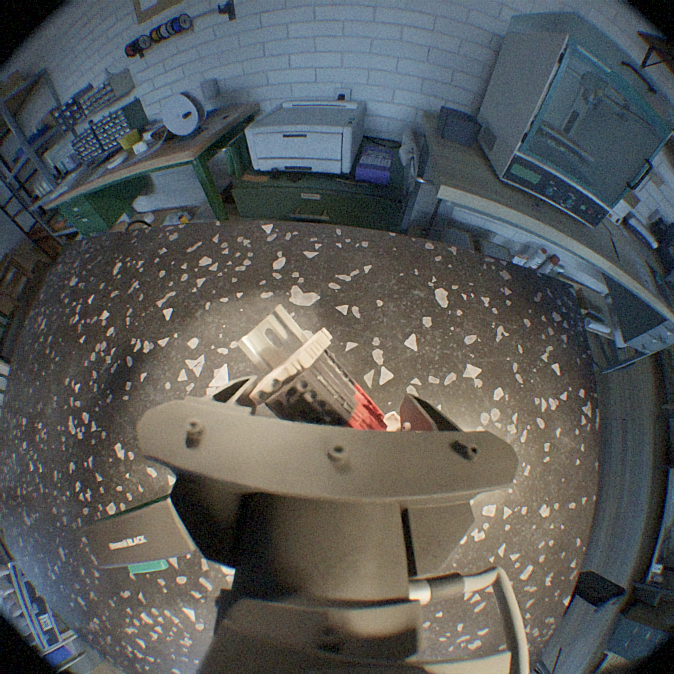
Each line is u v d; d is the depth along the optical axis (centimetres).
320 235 44.6
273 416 32.1
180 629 14.8
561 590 17.7
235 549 5.4
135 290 39.3
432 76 54.2
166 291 39.2
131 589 16.4
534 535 24.5
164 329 36.2
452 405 33.4
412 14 29.9
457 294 40.8
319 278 40.7
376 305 39.1
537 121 27.5
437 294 40.5
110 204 85.7
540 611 16.4
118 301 38.2
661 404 110.2
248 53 48.2
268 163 66.8
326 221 78.8
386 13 31.4
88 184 54.1
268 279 40.4
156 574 19.5
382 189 68.5
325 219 72.8
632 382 120.3
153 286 39.6
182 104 43.0
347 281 40.7
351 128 53.6
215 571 22.0
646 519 64.7
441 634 17.8
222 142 67.7
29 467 19.8
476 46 35.5
